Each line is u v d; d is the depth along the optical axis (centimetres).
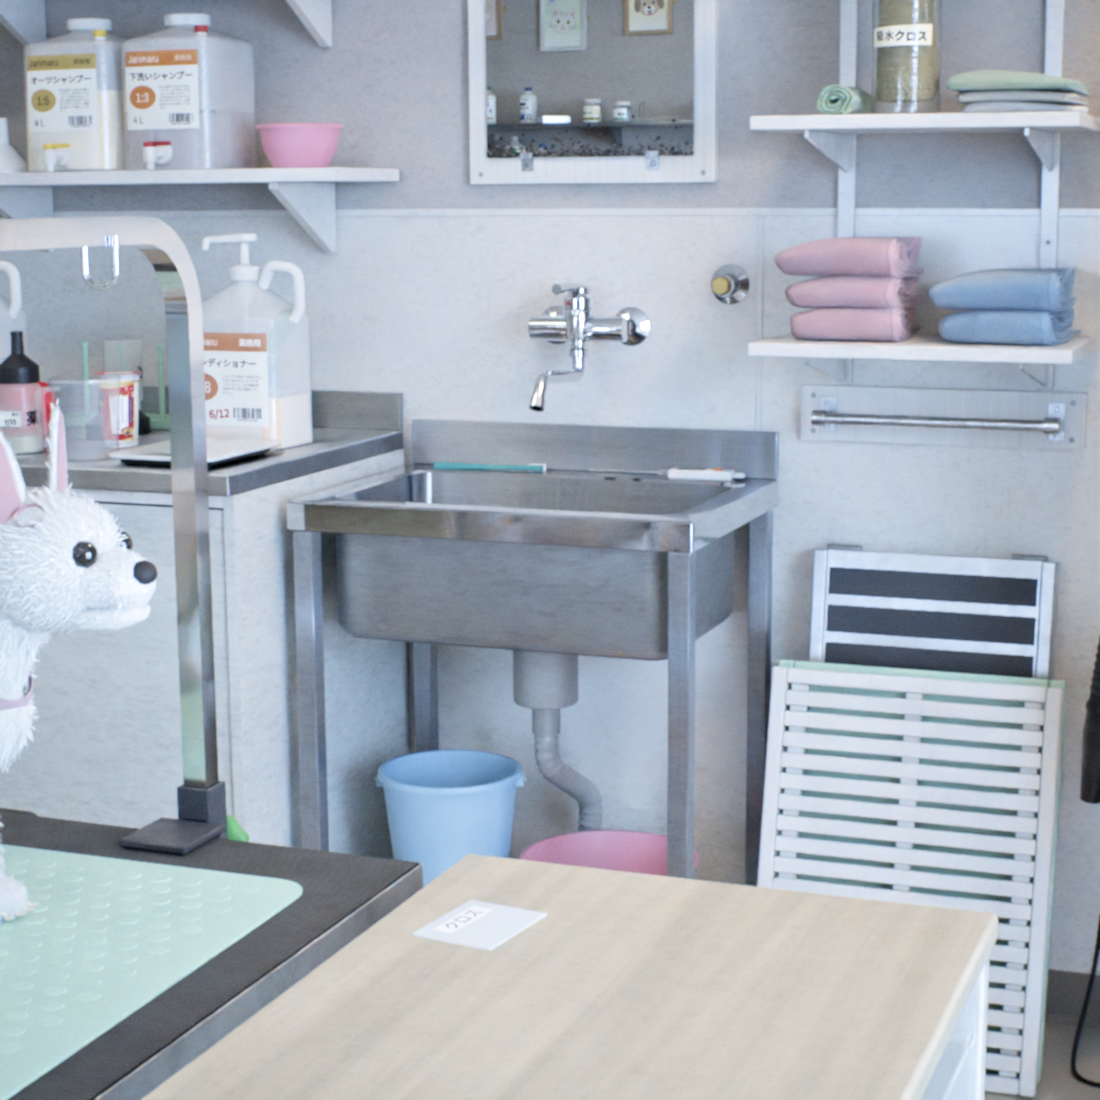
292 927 126.1
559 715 304.2
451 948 116.8
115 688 291.9
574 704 302.9
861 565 301.0
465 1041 103.9
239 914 127.8
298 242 330.7
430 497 319.6
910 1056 101.7
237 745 285.5
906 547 303.6
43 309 349.9
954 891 289.0
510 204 316.9
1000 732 284.1
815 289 277.2
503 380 322.0
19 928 125.4
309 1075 99.9
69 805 298.0
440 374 325.6
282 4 325.0
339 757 313.6
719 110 302.9
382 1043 103.7
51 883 133.6
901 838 288.0
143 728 291.3
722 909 122.9
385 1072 100.3
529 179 313.2
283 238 331.6
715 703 318.2
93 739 294.6
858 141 296.4
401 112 320.8
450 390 325.5
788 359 305.3
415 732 331.7
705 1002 108.8
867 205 297.4
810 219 300.7
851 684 291.8
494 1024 106.1
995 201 290.9
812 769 293.1
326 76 324.3
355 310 329.1
